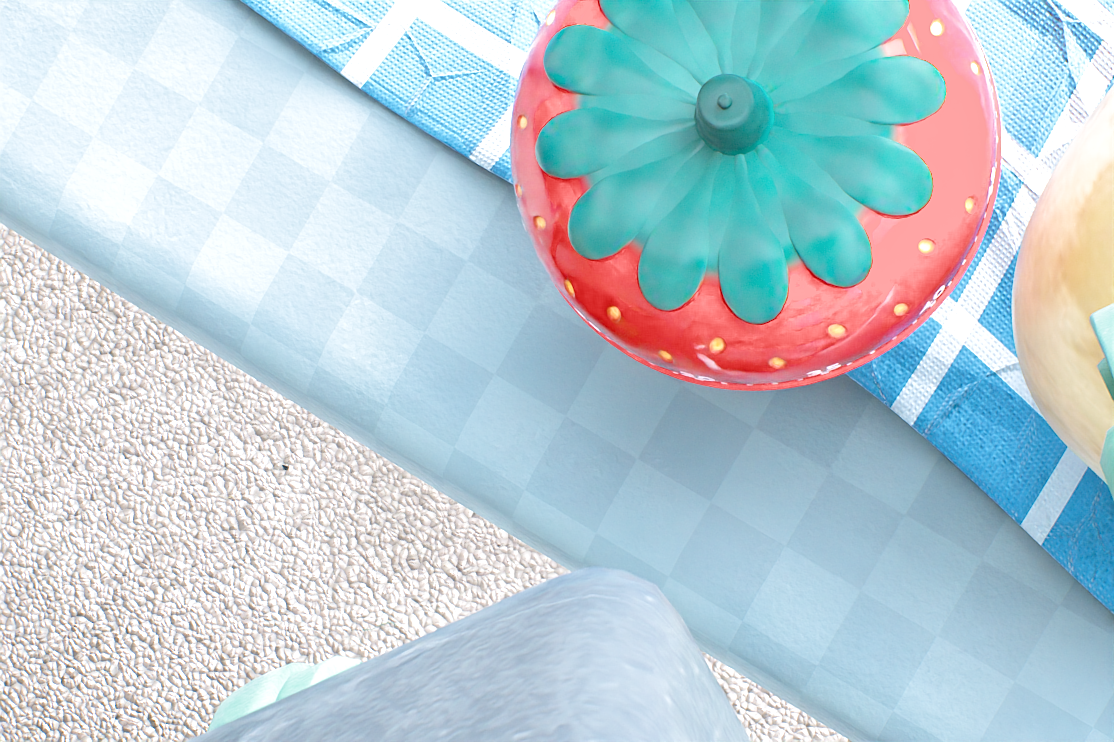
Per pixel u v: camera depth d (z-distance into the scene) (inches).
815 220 10.21
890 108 10.20
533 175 10.73
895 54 10.27
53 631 50.10
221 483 49.70
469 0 13.32
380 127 13.40
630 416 12.93
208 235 13.53
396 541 48.80
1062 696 12.30
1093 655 12.29
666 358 10.82
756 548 12.71
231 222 13.52
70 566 50.18
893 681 12.48
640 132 10.41
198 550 49.64
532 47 10.92
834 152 10.22
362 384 13.29
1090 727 12.25
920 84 10.23
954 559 12.49
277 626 49.11
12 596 50.38
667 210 10.36
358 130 13.42
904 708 12.49
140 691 49.56
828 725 12.93
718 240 10.31
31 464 50.61
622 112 10.43
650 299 10.45
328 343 13.32
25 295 51.07
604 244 10.46
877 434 12.64
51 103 13.82
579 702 2.41
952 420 12.51
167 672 49.49
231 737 2.78
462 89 13.26
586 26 10.55
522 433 13.04
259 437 49.64
